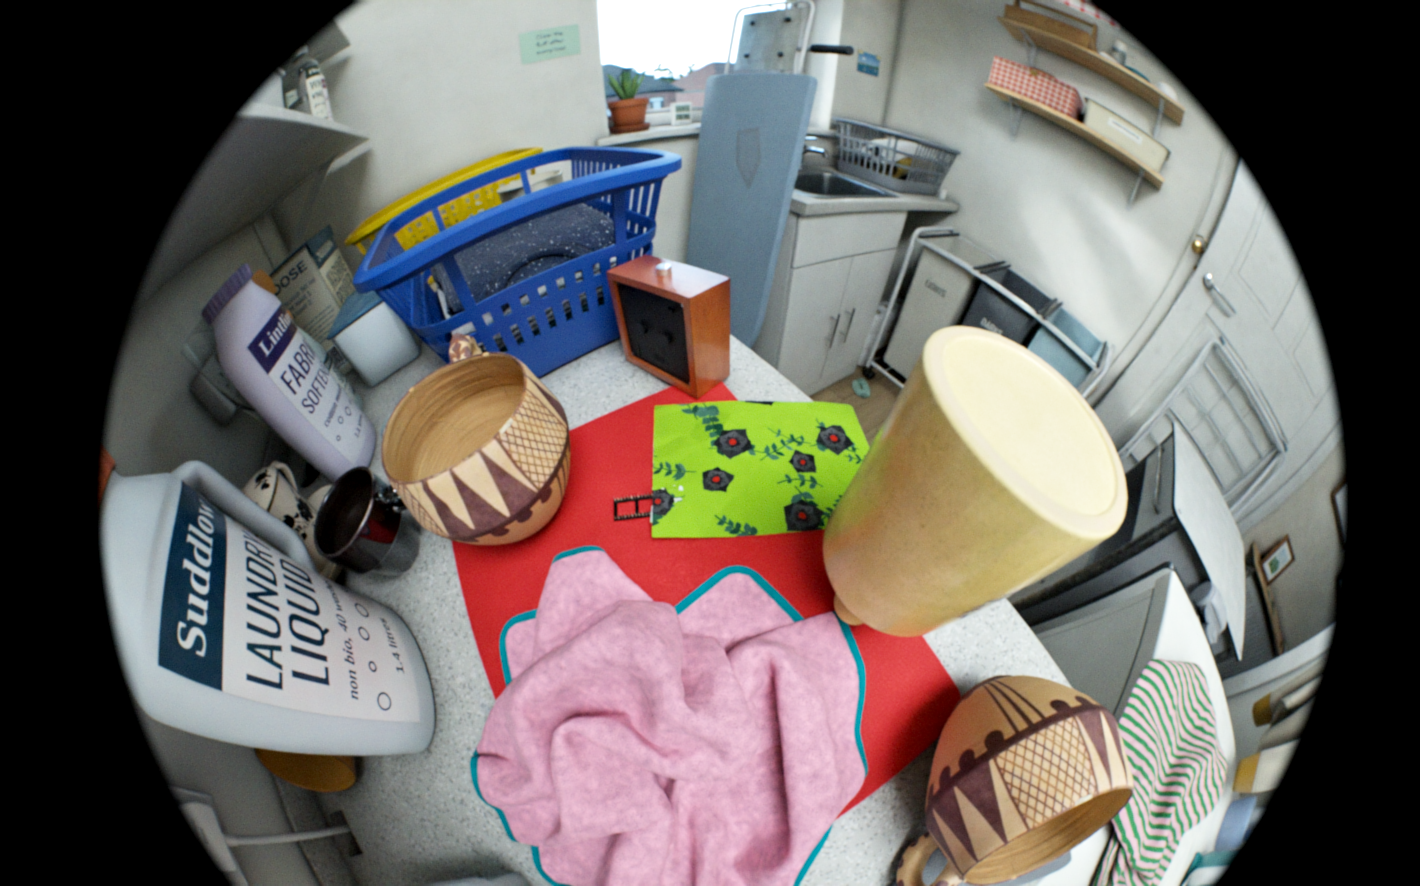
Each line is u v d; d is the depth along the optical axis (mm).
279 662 75
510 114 452
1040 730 103
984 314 985
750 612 230
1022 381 96
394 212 324
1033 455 78
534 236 299
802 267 922
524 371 179
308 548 191
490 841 147
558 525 260
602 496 272
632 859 134
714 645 198
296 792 97
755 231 784
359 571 186
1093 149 378
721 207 816
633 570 245
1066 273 817
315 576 138
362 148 268
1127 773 65
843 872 148
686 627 225
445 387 199
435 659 207
